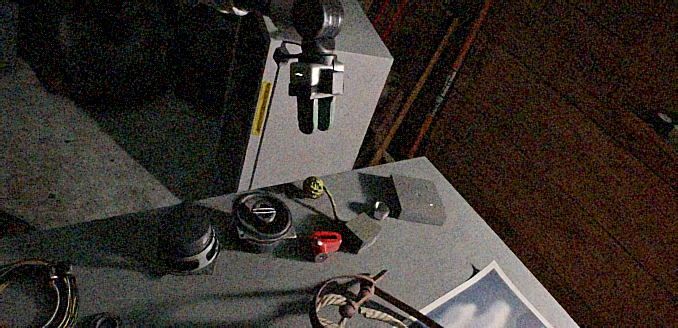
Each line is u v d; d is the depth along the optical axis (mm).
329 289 820
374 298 836
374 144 2658
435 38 2546
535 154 2185
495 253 1016
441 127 2593
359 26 1891
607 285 1999
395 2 2747
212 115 2703
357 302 755
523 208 2267
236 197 907
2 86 2373
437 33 2531
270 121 1792
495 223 2399
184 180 2292
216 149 2377
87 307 675
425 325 826
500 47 2258
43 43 2524
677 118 1691
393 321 764
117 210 2058
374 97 1855
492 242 1038
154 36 2467
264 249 824
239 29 2028
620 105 1841
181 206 853
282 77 1695
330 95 900
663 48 1698
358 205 993
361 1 2821
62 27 2249
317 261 850
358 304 755
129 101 2578
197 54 2531
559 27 2026
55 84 2429
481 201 2448
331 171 2025
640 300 1899
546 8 2059
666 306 1824
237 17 3619
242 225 795
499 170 2343
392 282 874
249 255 821
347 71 1752
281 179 1977
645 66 1753
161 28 3190
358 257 892
